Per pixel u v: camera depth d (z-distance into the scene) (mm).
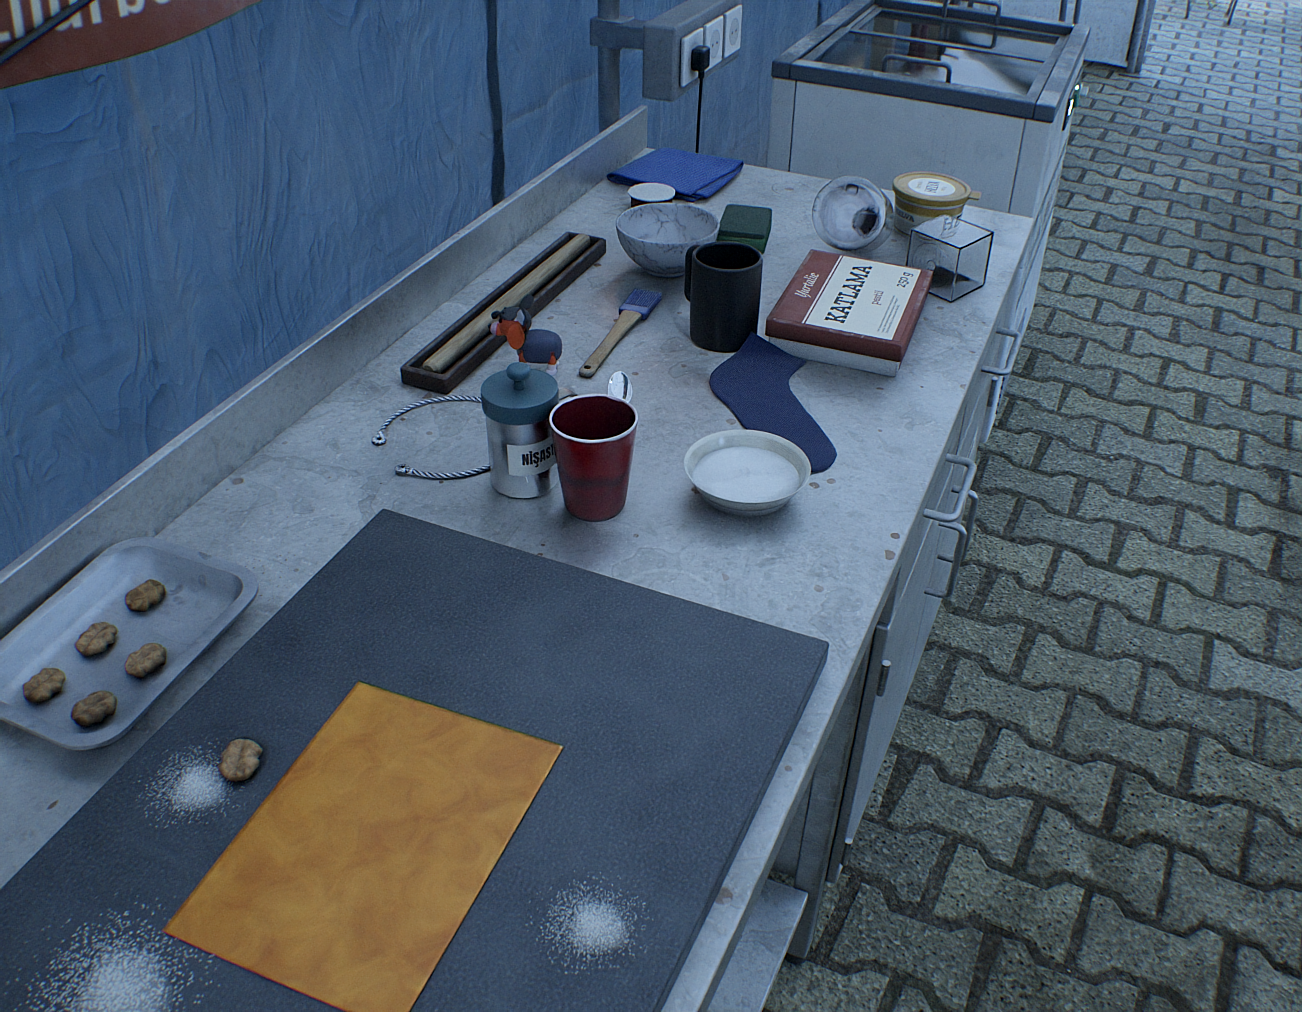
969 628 2204
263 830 754
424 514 1078
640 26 2052
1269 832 1802
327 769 799
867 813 1848
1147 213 3913
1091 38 5369
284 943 686
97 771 820
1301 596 2283
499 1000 662
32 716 822
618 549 1042
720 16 2038
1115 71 5392
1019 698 2054
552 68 2116
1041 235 2645
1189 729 1994
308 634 911
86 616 947
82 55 1039
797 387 1272
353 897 715
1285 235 3815
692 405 1238
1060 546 2415
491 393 1054
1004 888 1727
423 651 899
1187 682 2089
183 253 1372
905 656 1579
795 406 1234
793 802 820
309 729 831
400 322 1339
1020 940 1655
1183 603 2265
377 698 855
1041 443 2729
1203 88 5239
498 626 924
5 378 1162
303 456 1151
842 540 1057
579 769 808
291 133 1487
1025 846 1795
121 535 1001
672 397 1250
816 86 2268
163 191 1302
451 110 1852
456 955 686
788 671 888
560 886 729
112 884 715
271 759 806
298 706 849
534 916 710
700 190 1702
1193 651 2153
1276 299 3401
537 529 1063
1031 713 2025
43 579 925
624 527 1068
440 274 1392
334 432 1187
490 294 1392
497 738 827
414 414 1216
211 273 1437
